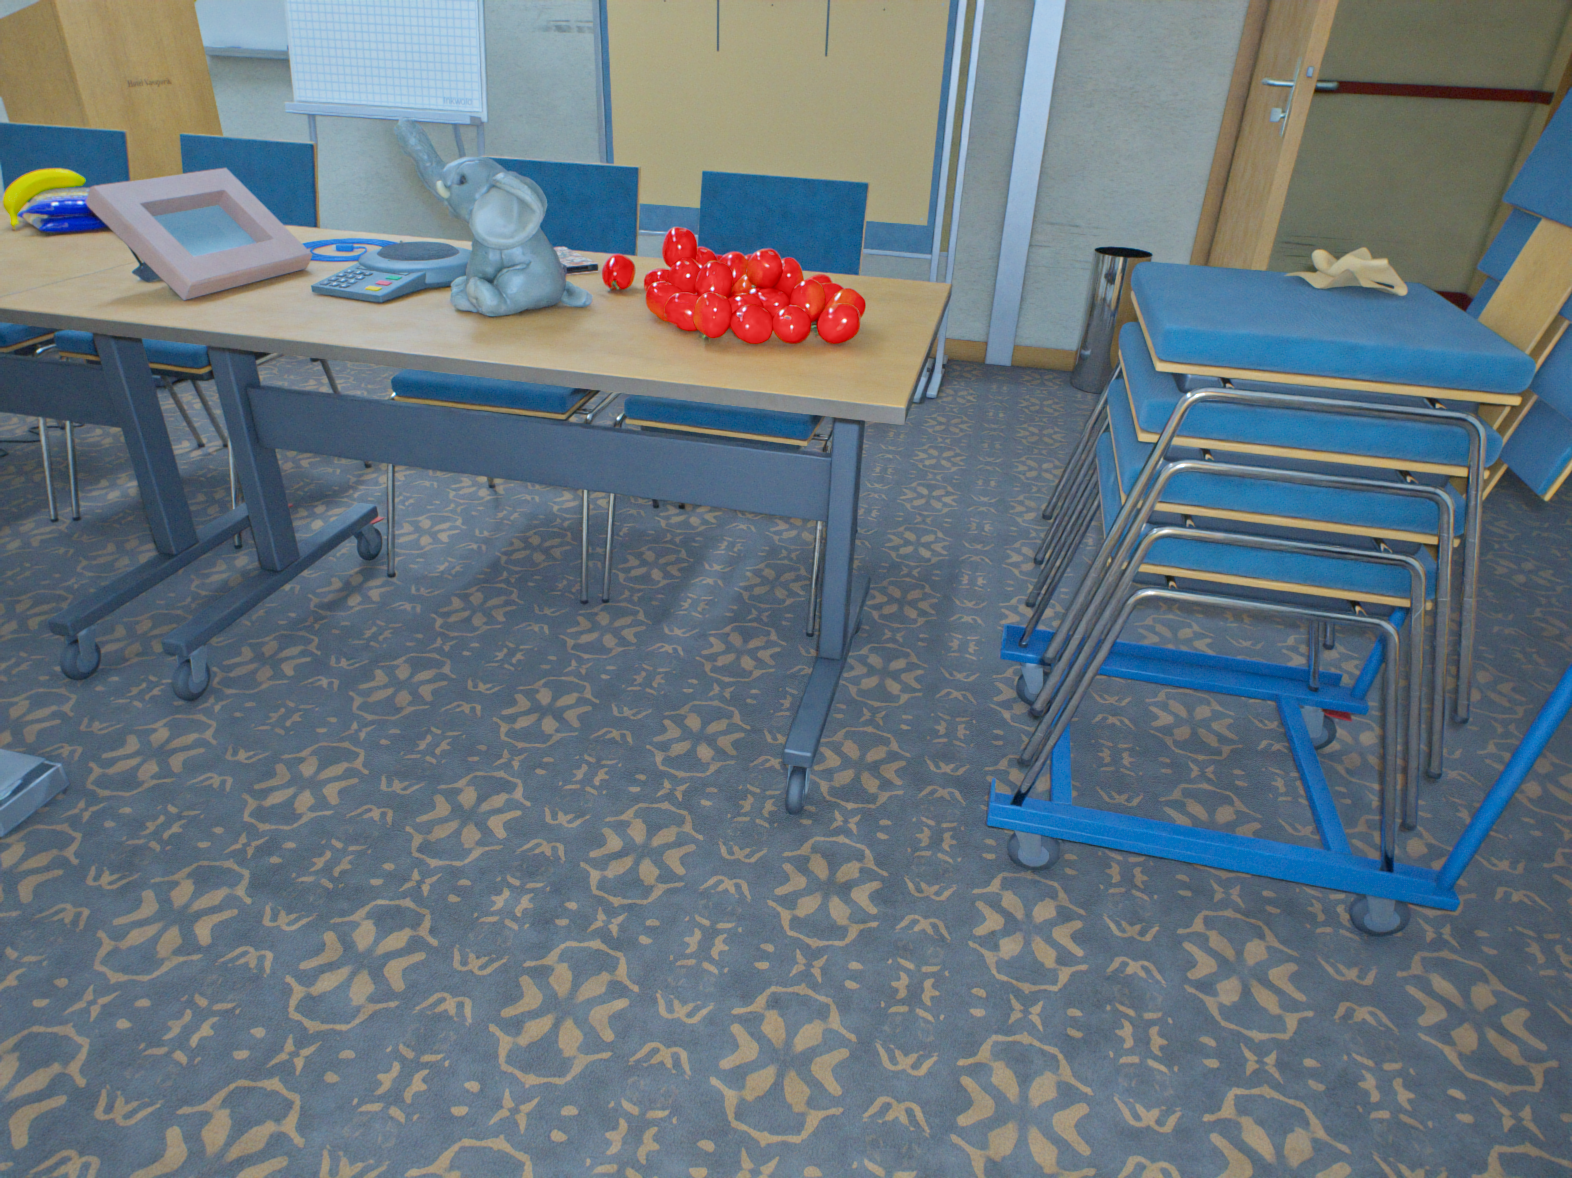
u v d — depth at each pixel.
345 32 3.249
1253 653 2.171
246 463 1.939
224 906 1.474
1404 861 1.639
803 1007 1.358
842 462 1.655
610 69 3.424
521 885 1.529
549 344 1.436
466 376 2.165
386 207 4.216
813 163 3.419
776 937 1.460
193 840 1.586
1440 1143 1.223
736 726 1.886
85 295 1.575
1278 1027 1.357
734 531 2.592
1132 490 1.258
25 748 1.762
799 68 3.289
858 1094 1.252
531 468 1.825
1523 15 4.339
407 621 2.164
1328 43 4.541
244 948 1.410
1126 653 1.920
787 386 1.311
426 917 1.469
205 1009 1.324
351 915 1.467
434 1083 1.245
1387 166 4.711
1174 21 3.288
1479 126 4.559
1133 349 1.438
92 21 2.937
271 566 2.050
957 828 1.669
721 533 2.580
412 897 1.501
